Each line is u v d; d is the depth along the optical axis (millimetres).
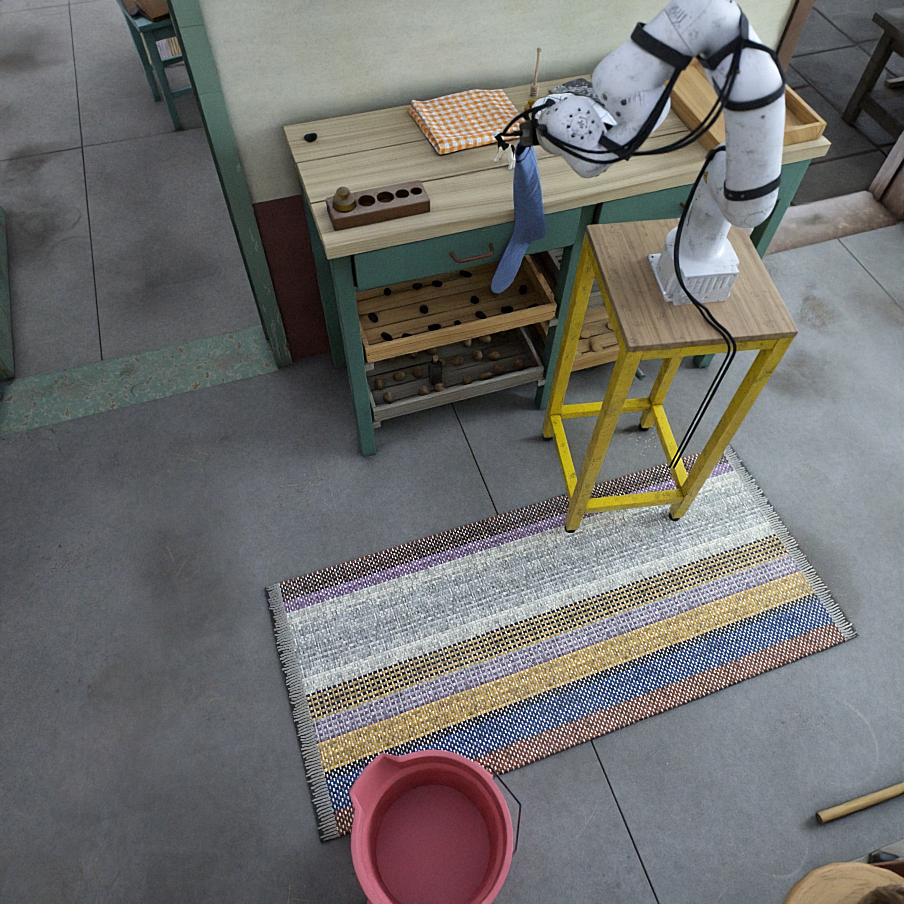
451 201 1484
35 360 2256
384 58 1584
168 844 1541
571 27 1666
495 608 1844
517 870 1529
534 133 1187
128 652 1763
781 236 2628
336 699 1708
